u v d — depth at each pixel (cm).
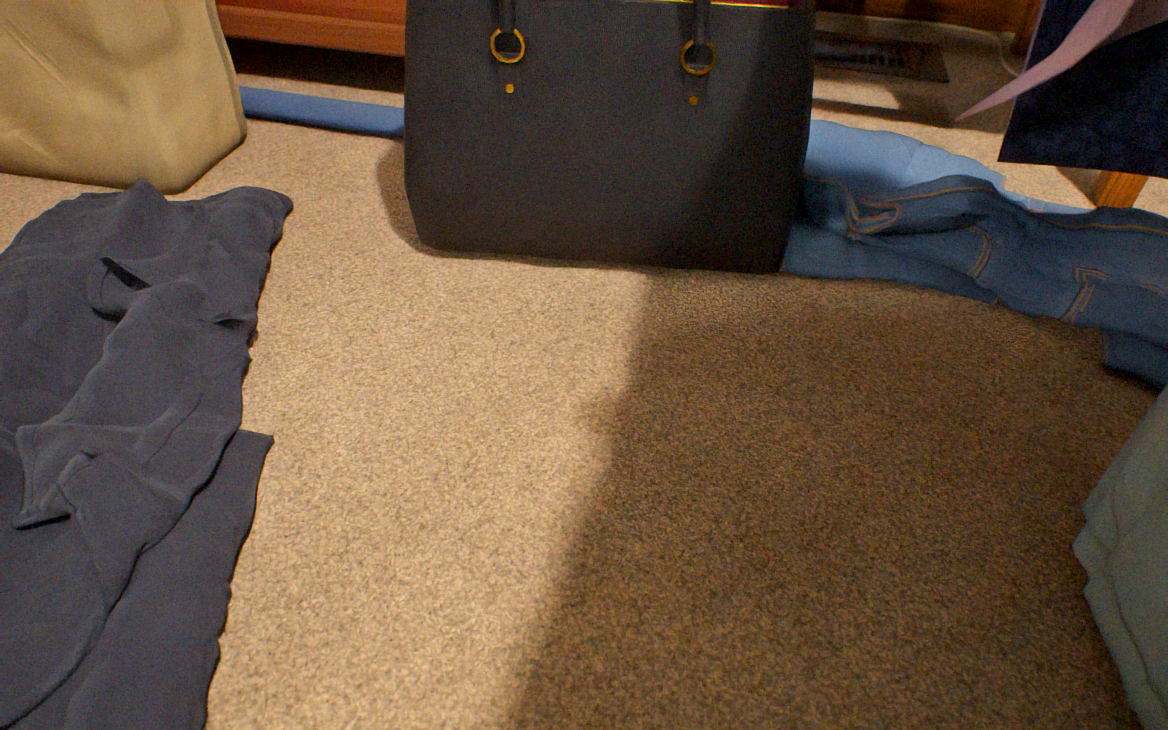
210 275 54.4
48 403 47.8
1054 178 78.6
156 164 67.9
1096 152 43.4
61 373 49.8
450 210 60.4
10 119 67.4
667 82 52.7
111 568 36.3
